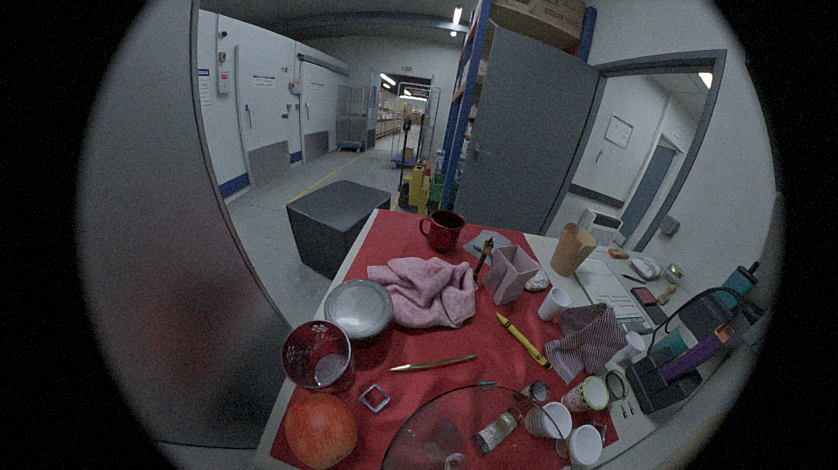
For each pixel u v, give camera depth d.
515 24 1.239
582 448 0.104
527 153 1.477
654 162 1.995
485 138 1.454
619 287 0.419
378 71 4.242
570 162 1.504
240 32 1.143
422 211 2.291
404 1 2.099
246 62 1.409
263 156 2.289
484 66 1.614
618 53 0.781
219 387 0.098
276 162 2.620
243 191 2.091
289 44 2.011
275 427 0.113
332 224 1.018
